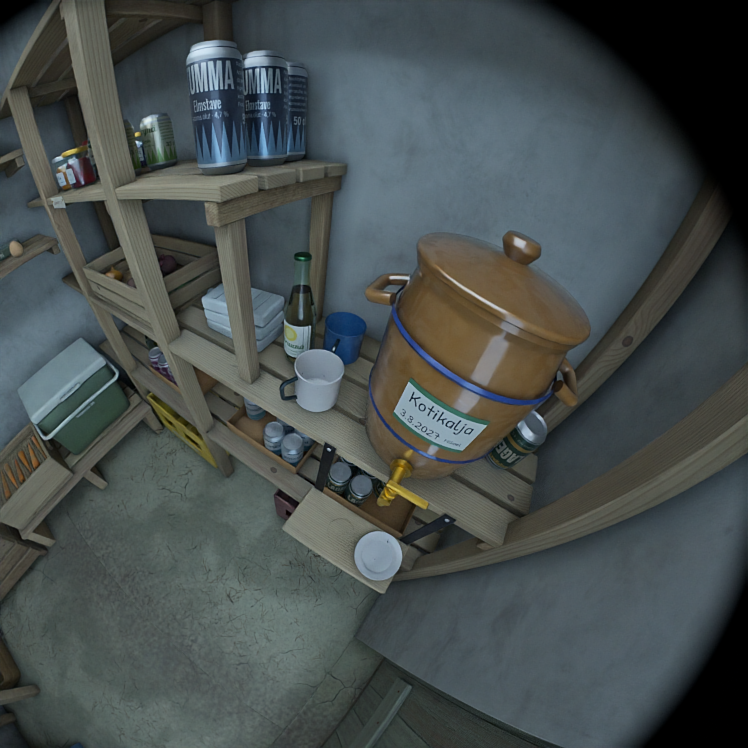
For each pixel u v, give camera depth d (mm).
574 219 225
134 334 1248
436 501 395
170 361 648
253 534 1101
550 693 136
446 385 249
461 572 511
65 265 870
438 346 240
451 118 235
